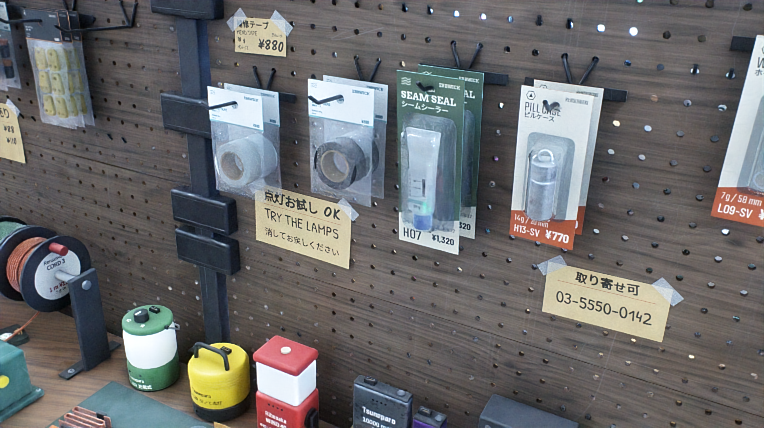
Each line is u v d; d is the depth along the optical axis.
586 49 0.539
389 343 0.754
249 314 0.850
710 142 0.519
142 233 0.895
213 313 0.864
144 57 0.777
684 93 0.516
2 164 0.995
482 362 0.701
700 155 0.526
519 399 0.695
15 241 0.859
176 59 0.754
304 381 0.736
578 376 0.651
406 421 0.686
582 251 0.603
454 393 0.734
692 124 0.521
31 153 0.950
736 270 0.544
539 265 0.628
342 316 0.773
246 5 0.682
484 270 0.659
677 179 0.541
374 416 0.704
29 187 0.982
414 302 0.715
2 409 0.792
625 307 0.602
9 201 1.021
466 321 0.692
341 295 0.762
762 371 0.564
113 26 0.747
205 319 0.876
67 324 0.978
